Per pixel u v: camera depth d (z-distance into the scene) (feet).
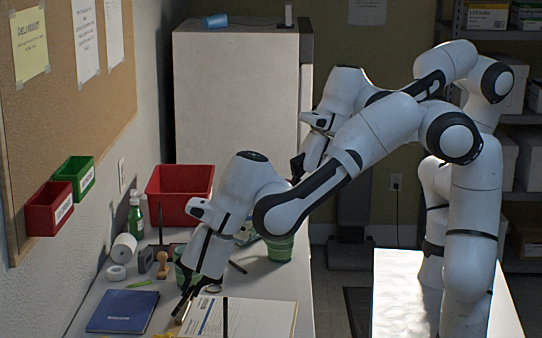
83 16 6.060
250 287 6.593
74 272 6.105
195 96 9.963
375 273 7.455
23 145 4.715
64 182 5.169
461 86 6.679
